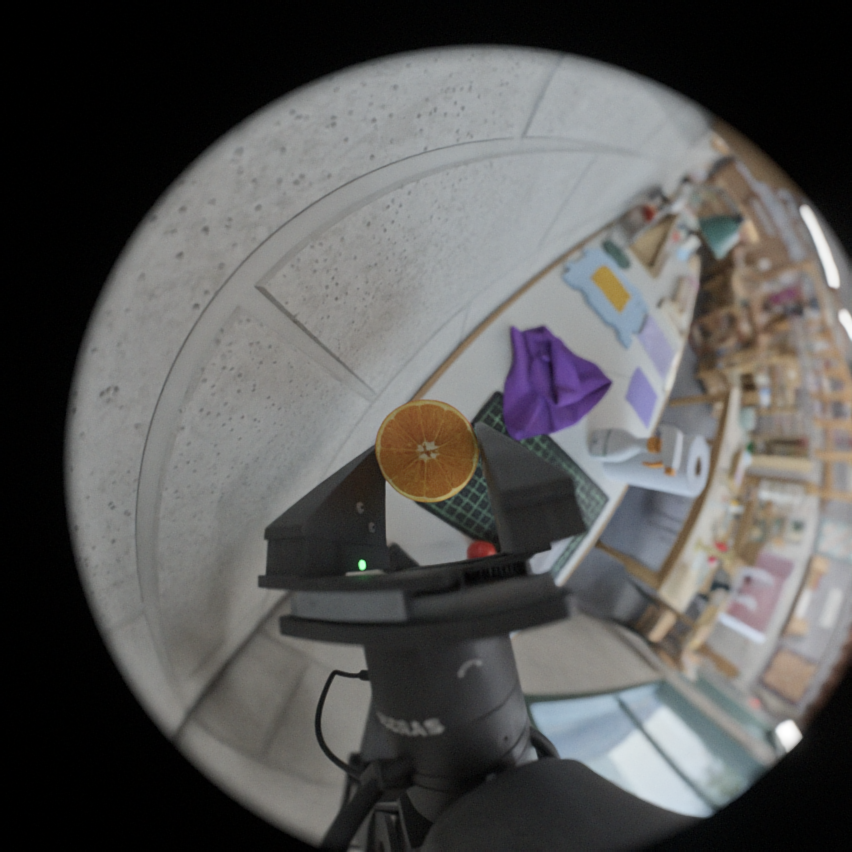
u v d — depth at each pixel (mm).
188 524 51
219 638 88
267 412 86
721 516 1111
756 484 2067
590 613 1772
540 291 406
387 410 297
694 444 268
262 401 78
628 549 1796
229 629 109
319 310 75
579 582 1654
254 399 72
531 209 131
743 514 1710
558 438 449
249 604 151
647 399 523
